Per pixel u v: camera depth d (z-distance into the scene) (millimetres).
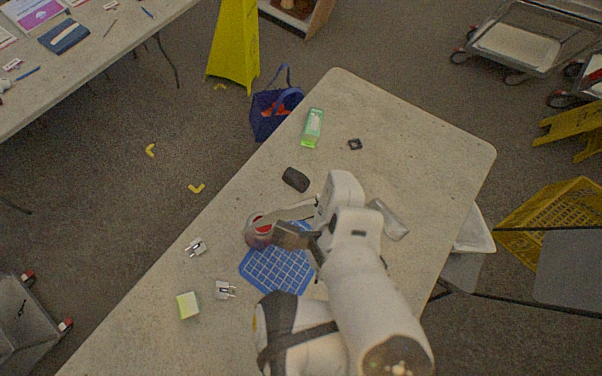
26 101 1267
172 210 1785
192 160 1950
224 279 917
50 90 1296
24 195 1838
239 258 947
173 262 943
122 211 1784
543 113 2103
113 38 1456
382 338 285
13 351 1011
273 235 462
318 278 521
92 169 1923
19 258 1655
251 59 1982
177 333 848
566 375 1403
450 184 1065
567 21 1800
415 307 877
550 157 1937
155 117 2121
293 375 329
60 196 1833
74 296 1559
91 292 1567
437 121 1198
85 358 821
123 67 2364
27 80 1325
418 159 1115
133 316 869
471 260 1213
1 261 1649
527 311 1521
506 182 1856
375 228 390
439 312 1514
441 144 1146
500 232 1652
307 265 932
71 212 1783
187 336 844
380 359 284
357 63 2363
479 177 1078
